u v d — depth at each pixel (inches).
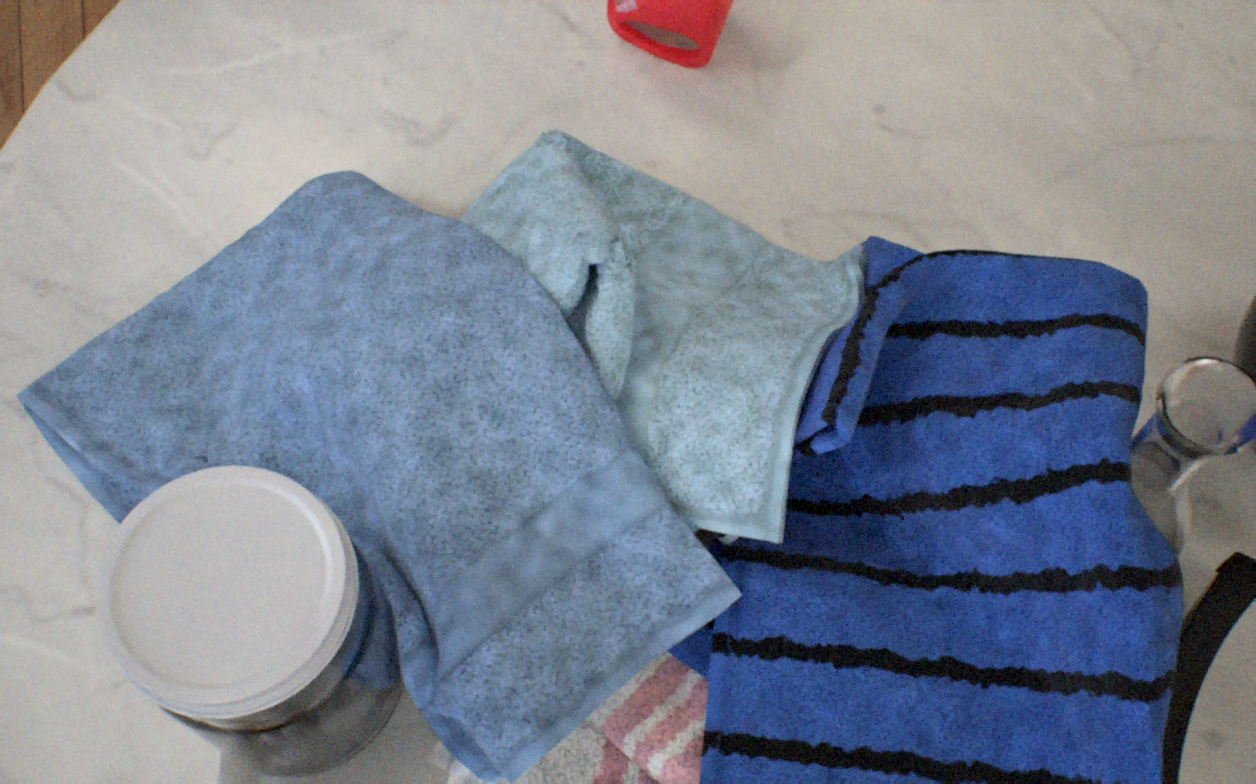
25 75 61.53
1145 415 25.06
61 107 26.94
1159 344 25.51
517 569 21.52
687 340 23.13
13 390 25.09
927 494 22.28
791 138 26.87
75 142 26.71
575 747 22.18
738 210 26.36
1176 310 25.73
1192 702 21.42
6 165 26.53
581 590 21.80
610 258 22.12
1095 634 20.45
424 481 21.61
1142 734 19.94
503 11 27.75
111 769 22.98
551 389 22.03
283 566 18.84
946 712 21.57
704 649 22.20
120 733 23.16
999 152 26.78
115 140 26.73
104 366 24.47
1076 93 27.20
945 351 22.76
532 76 27.28
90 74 27.18
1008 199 26.46
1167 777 21.07
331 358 22.48
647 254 25.01
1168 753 21.17
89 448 23.63
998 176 26.62
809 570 22.36
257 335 24.03
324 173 26.55
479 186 26.49
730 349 22.92
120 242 26.04
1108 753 20.34
